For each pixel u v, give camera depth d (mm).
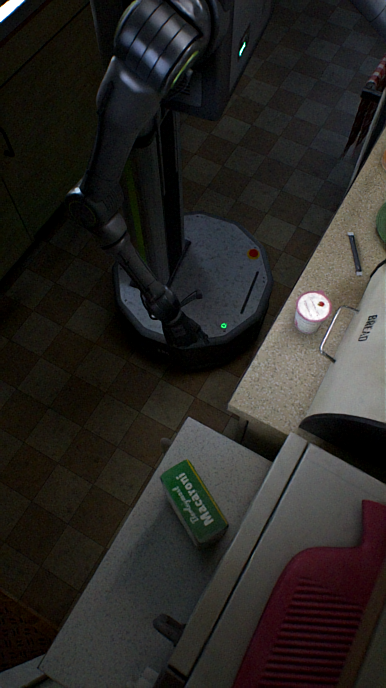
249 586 666
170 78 786
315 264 1107
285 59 2740
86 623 884
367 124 1843
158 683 624
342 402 851
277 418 962
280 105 2594
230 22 861
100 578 914
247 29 968
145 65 777
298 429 953
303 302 990
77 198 1114
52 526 1750
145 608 893
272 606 620
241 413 983
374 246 1125
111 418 1910
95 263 2202
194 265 1884
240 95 2628
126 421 1904
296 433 950
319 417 868
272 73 2695
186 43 759
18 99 1702
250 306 1809
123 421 1904
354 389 850
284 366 1007
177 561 924
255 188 2368
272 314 2088
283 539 690
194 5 772
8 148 1764
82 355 2020
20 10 1503
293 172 2406
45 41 1685
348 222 1153
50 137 1932
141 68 785
